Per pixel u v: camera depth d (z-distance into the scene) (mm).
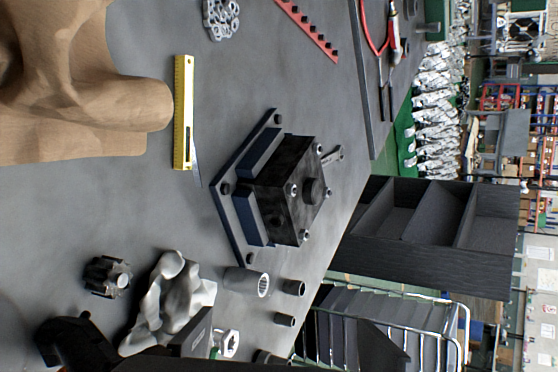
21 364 347
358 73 999
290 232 576
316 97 781
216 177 543
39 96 290
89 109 304
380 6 1052
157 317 439
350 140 945
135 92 324
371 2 994
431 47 4496
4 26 295
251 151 580
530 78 12607
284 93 680
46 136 341
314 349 2545
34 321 354
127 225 430
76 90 293
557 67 11838
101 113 311
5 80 299
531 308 12516
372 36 1018
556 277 13348
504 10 7279
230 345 570
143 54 431
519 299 13077
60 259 370
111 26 396
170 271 463
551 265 13699
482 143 11621
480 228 3099
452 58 5397
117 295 397
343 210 940
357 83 956
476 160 7114
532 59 7988
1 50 283
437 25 1336
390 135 4500
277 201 551
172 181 480
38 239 352
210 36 515
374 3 1013
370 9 992
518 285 13432
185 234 505
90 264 396
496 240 2934
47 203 356
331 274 3374
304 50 727
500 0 1412
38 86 285
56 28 282
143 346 416
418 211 2875
